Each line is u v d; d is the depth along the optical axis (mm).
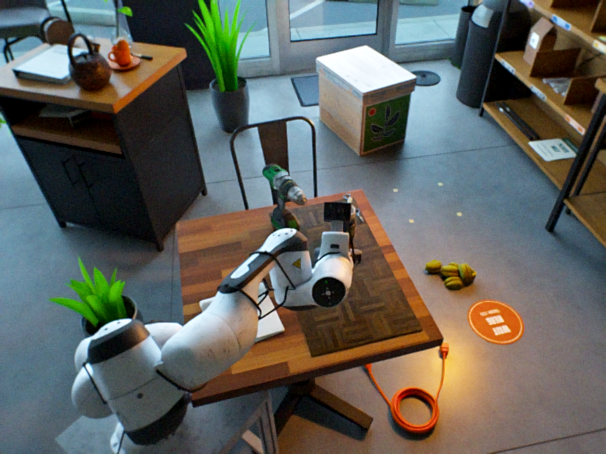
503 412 1934
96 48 2099
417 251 2612
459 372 2069
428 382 2037
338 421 1917
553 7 2764
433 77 4134
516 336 2198
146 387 779
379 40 4264
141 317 2082
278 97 3945
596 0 2786
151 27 3683
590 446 1830
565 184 2502
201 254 1572
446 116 3677
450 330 2230
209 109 3813
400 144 3398
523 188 3007
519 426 1891
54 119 2358
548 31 3024
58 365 2124
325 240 1121
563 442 1843
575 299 2353
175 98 2469
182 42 3802
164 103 2386
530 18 3387
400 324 1353
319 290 991
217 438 1305
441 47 4388
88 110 2090
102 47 2431
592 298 2356
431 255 2589
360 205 1746
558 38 3223
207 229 1662
